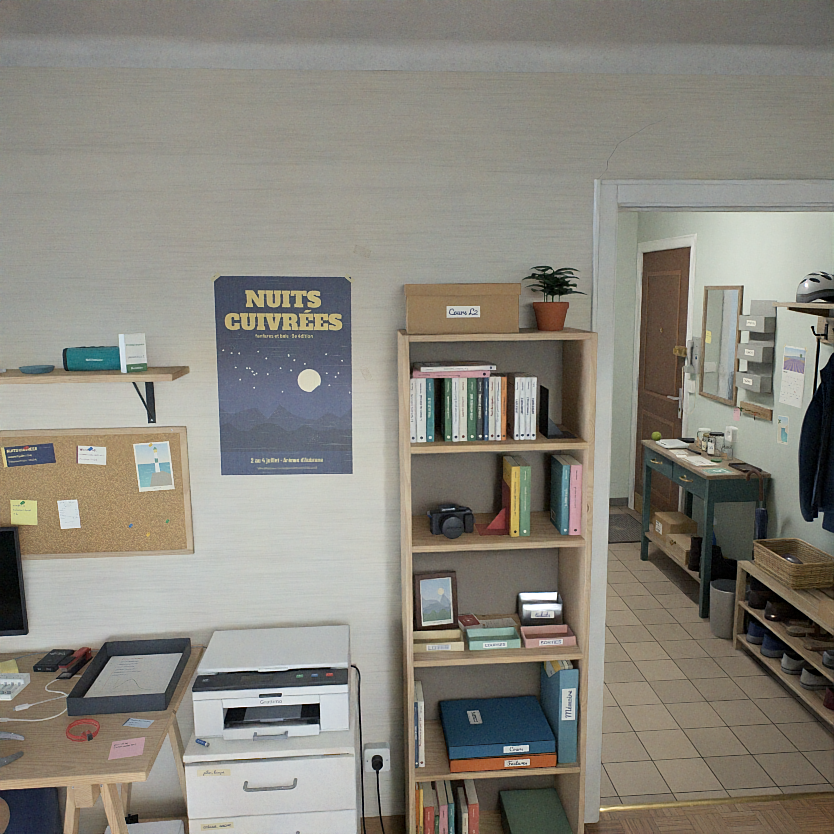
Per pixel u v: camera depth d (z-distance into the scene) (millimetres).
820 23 2049
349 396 2363
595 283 2348
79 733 1927
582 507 2203
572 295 2366
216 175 2225
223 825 2040
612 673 3704
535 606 2403
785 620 3649
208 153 2213
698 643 4006
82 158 2189
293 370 2336
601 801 2784
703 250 4973
